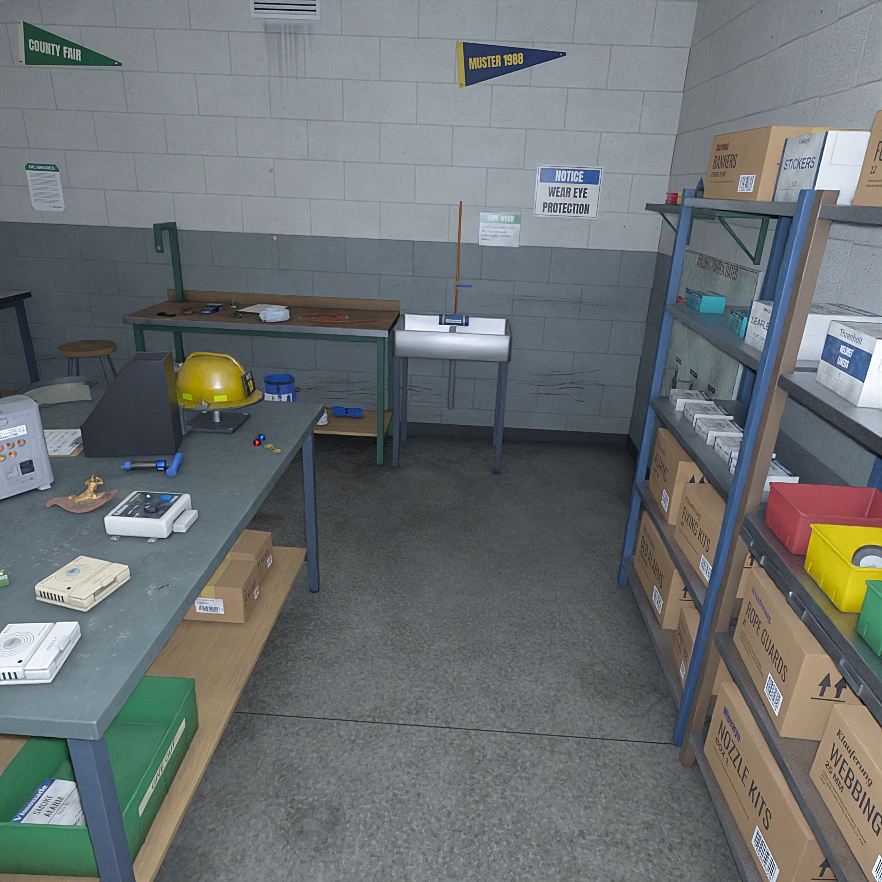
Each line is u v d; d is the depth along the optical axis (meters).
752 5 2.749
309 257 4.091
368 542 3.143
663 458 2.473
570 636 2.542
